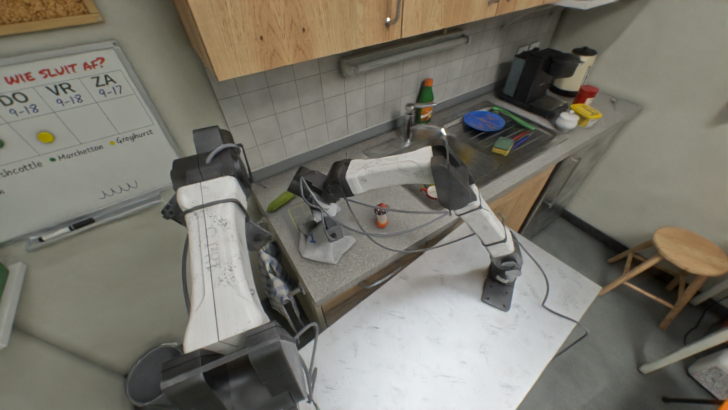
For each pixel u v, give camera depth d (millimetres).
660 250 1417
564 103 1490
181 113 882
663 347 1500
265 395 265
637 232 1787
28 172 757
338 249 900
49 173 783
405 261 1063
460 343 666
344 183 605
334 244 907
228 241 287
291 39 634
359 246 912
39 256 896
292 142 1152
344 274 841
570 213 2099
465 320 704
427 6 775
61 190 820
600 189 1867
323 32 663
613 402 1338
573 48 1680
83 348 1188
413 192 1080
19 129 700
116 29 698
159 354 1389
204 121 932
